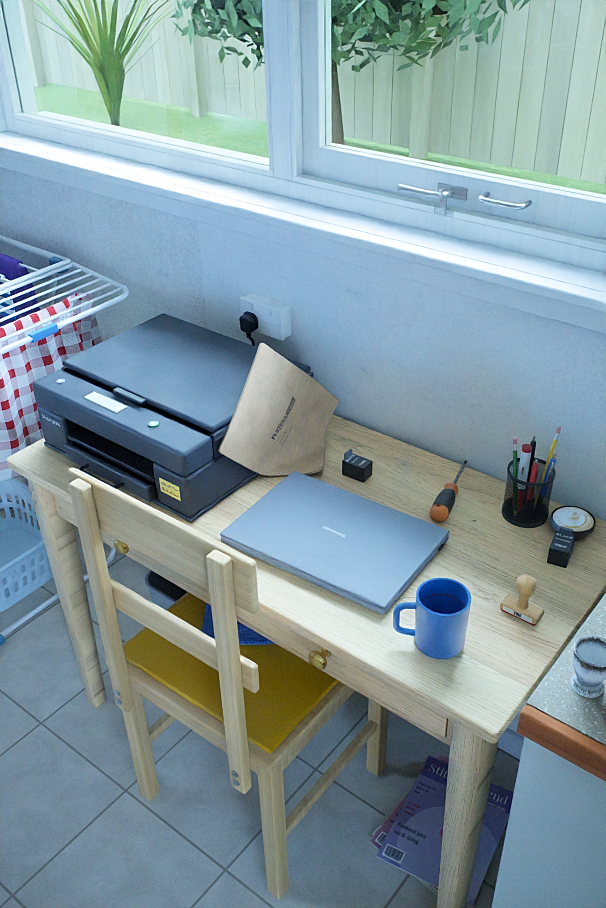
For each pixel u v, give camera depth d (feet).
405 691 4.122
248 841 6.074
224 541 4.937
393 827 6.073
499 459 5.425
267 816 5.239
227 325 6.458
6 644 7.653
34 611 7.900
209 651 4.645
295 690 5.262
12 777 6.536
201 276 6.388
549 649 4.262
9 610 8.002
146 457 5.087
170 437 4.980
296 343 6.086
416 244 5.081
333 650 4.344
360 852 5.991
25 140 7.164
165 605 6.904
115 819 6.233
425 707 4.291
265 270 5.948
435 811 6.169
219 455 5.100
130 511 4.467
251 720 5.084
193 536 4.218
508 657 4.225
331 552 4.773
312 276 5.703
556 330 4.762
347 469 5.446
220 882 5.834
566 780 3.442
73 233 7.134
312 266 5.663
